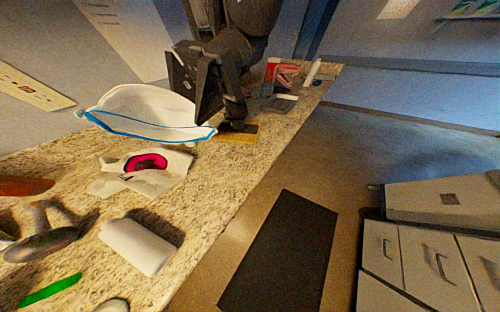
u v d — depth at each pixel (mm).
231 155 375
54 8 222
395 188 904
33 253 178
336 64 925
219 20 143
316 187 1151
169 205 270
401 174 1238
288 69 605
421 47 1320
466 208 558
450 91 1484
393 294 520
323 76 963
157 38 351
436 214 630
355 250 821
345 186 1154
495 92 1339
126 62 330
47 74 253
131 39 314
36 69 241
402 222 767
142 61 354
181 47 119
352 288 701
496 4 952
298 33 1021
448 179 677
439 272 456
